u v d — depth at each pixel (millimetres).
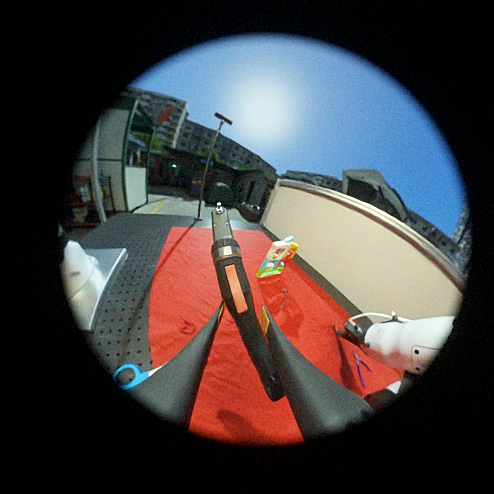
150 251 212
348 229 444
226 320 180
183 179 4234
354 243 419
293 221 754
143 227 263
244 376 82
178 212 1887
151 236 259
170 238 313
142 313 85
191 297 187
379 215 286
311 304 317
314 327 225
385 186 462
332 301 364
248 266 393
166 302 139
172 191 3343
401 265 208
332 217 517
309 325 230
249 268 385
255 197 5395
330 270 527
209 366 79
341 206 467
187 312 151
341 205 466
